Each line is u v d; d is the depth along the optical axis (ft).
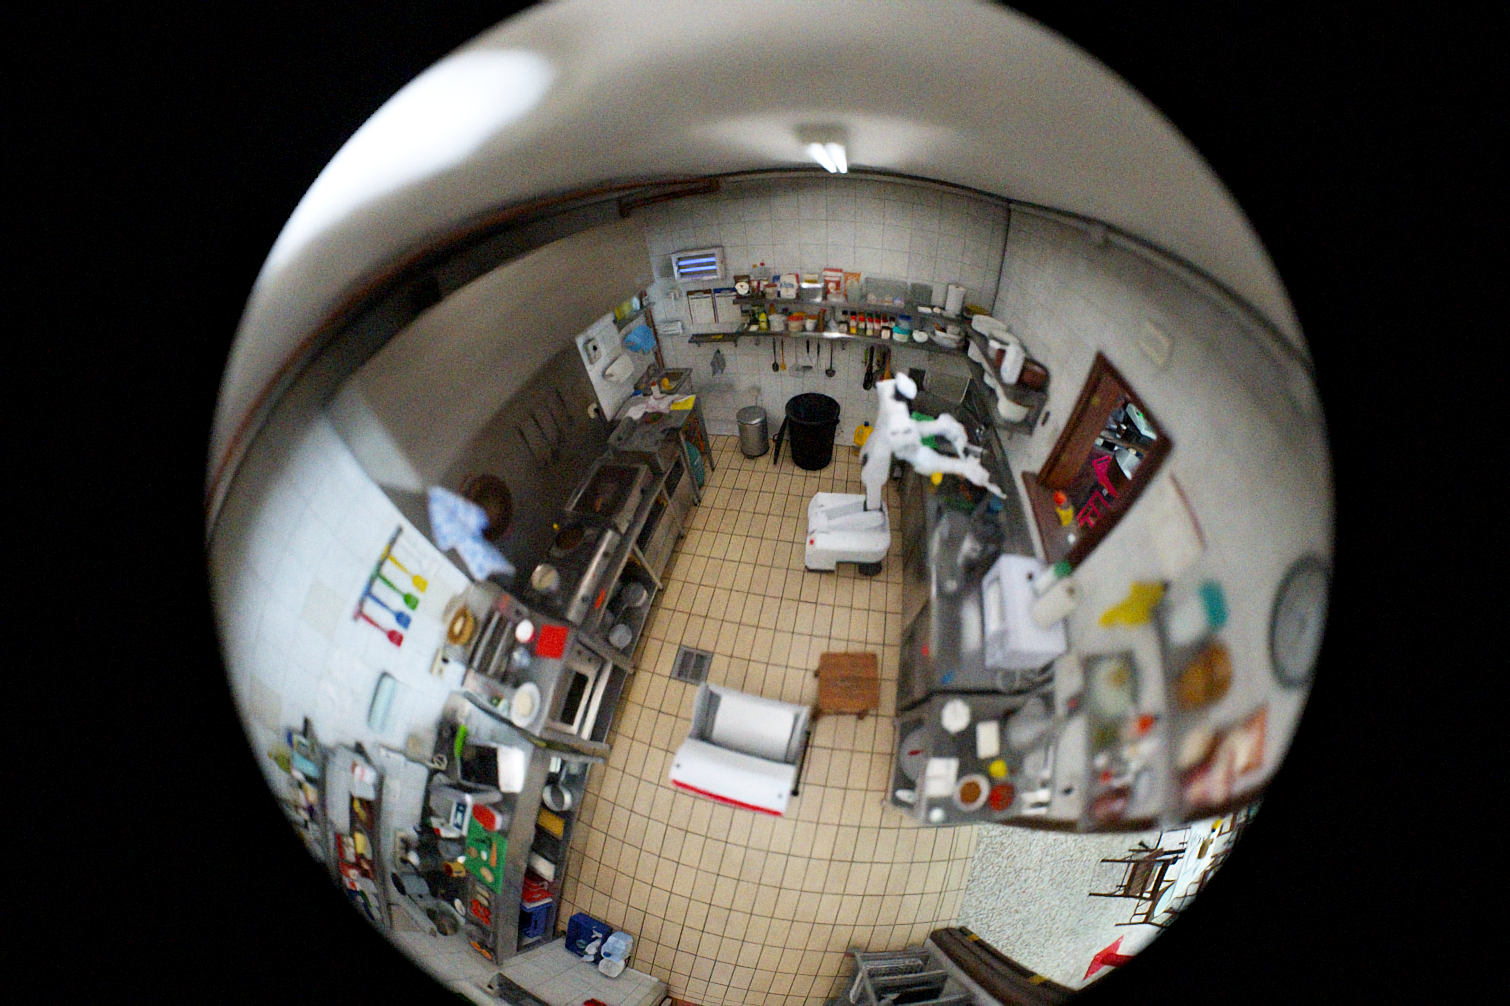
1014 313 5.748
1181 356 1.559
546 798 4.755
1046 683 3.919
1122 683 2.126
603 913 3.642
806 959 3.071
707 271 7.549
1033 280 4.626
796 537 9.554
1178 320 1.428
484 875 2.141
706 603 8.518
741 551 9.391
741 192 5.979
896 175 4.943
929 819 3.172
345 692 1.866
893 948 2.999
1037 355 5.039
